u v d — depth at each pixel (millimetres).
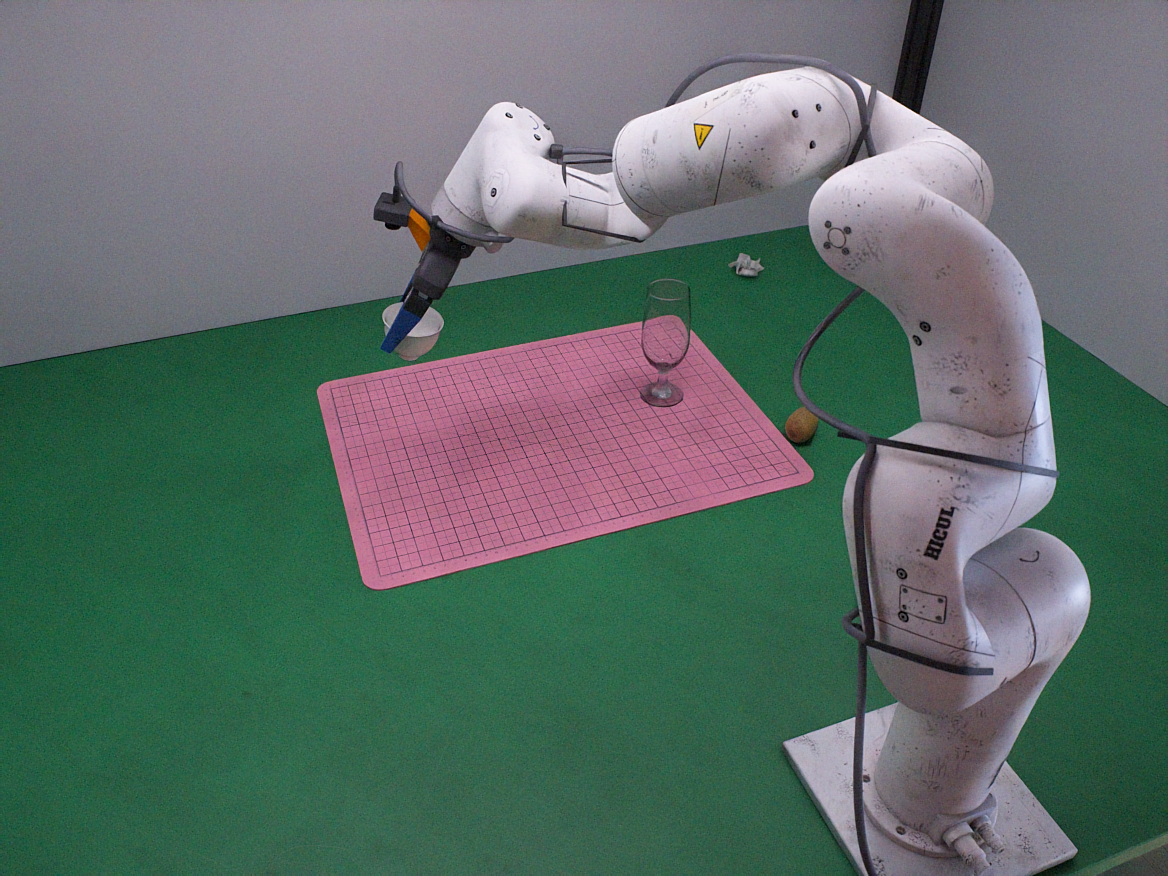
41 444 1304
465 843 844
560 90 1509
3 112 1256
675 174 721
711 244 1776
